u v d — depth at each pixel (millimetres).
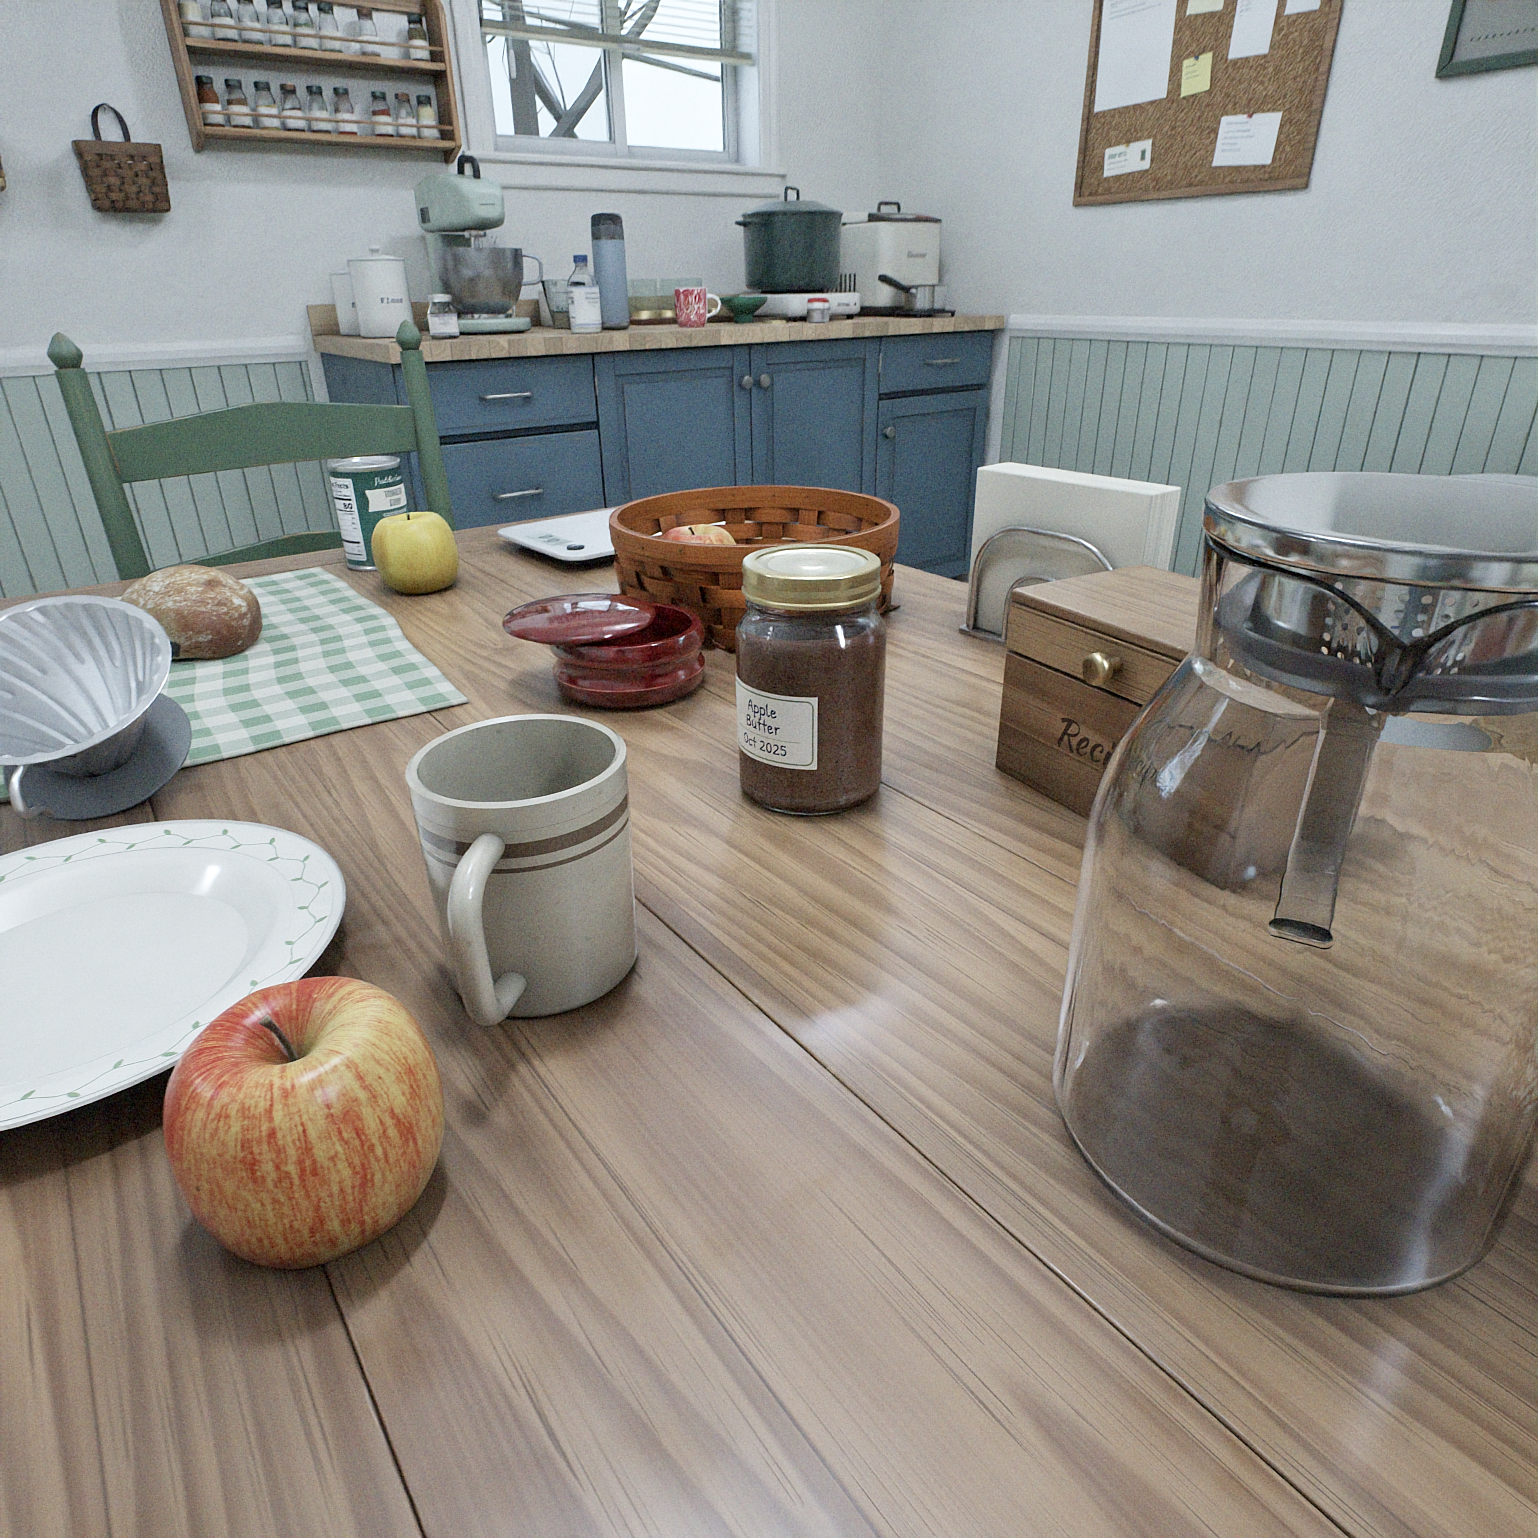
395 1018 296
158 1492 239
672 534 834
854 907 456
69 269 2215
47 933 439
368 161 2476
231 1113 263
